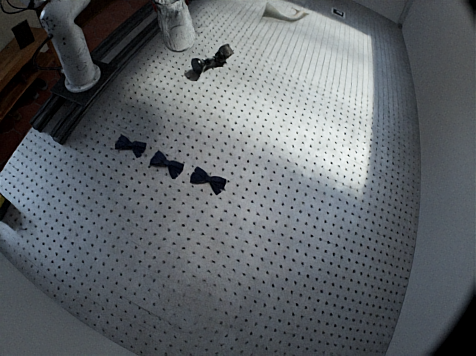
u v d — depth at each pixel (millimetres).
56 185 685
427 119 781
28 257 577
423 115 821
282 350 497
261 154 755
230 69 915
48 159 724
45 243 602
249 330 527
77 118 778
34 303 416
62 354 280
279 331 523
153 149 752
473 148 456
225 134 783
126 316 532
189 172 722
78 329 442
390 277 574
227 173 724
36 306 408
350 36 1089
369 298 550
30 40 1552
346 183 717
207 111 821
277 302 561
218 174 722
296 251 635
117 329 513
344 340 497
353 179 724
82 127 782
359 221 660
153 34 984
